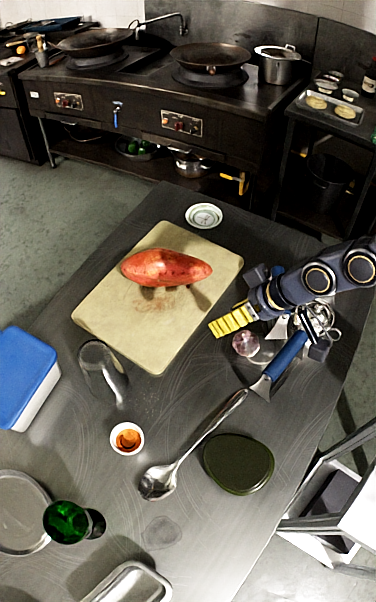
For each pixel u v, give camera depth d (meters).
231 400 0.746
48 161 2.657
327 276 0.400
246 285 0.906
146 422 0.735
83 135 2.474
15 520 0.604
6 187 2.513
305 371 0.790
